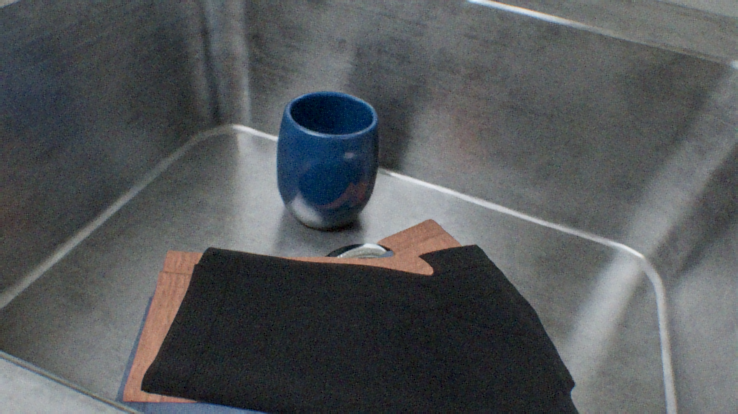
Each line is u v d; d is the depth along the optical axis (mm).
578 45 409
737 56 390
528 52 423
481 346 362
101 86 395
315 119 452
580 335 397
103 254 399
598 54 407
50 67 350
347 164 397
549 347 376
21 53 328
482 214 491
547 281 436
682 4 483
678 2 483
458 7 422
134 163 451
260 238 432
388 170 519
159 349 331
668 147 426
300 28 474
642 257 468
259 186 481
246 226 440
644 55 398
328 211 420
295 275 390
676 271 434
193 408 311
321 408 312
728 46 404
